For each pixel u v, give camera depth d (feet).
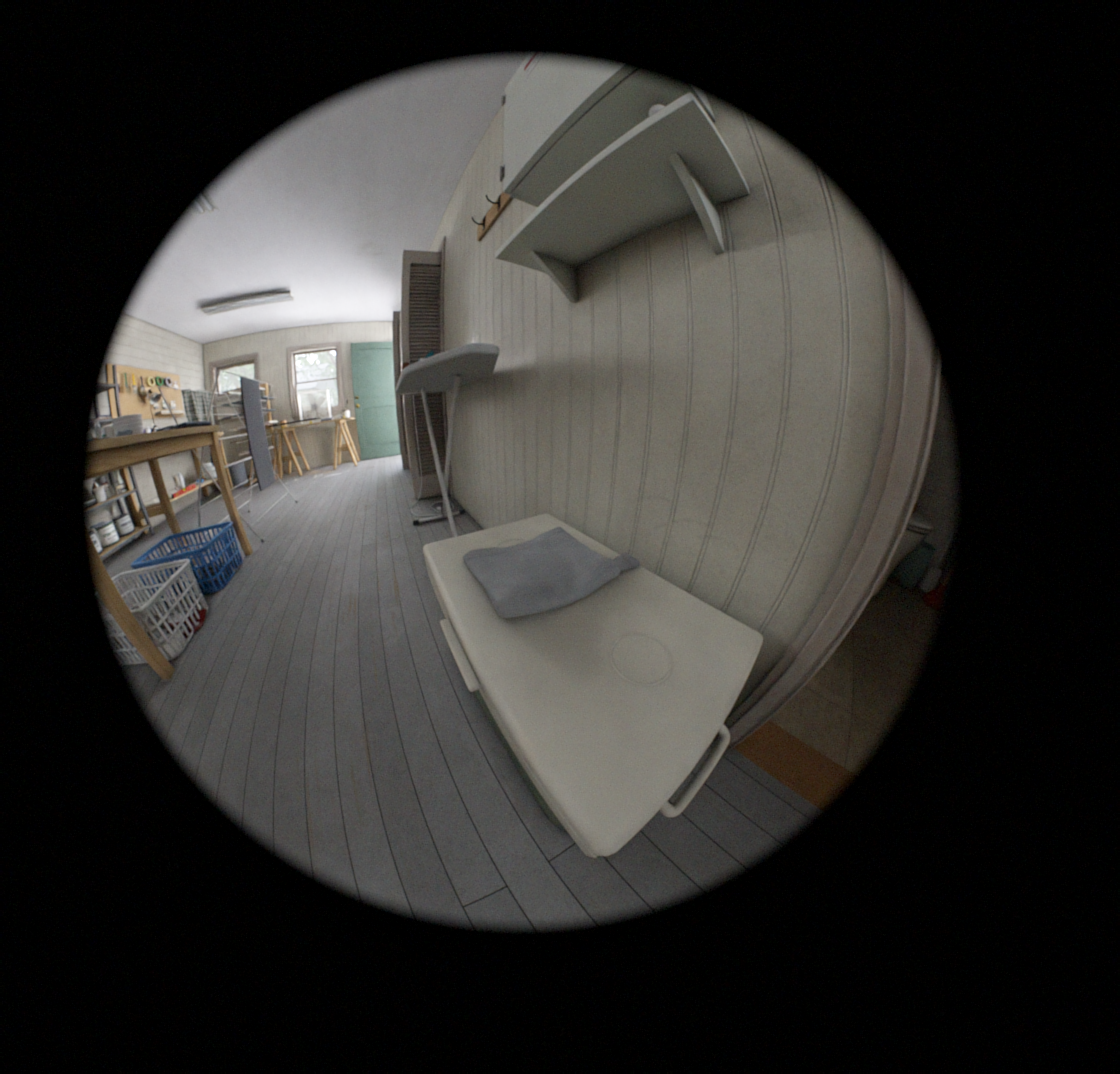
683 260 0.943
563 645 0.981
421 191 3.254
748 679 0.987
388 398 12.253
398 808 0.792
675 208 0.766
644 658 0.868
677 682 0.730
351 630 2.236
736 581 1.101
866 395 0.444
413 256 4.292
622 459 1.731
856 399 0.486
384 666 1.888
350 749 1.093
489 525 4.425
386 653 2.035
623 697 0.716
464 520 5.128
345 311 8.760
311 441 10.836
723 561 1.169
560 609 1.198
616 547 1.924
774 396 0.807
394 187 2.938
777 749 0.817
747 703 0.934
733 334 0.887
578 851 0.606
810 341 0.589
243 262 3.157
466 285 3.569
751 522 1.011
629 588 1.317
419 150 2.123
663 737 0.542
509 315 2.620
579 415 2.025
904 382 0.278
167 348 3.666
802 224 0.378
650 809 0.341
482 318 3.250
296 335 8.740
